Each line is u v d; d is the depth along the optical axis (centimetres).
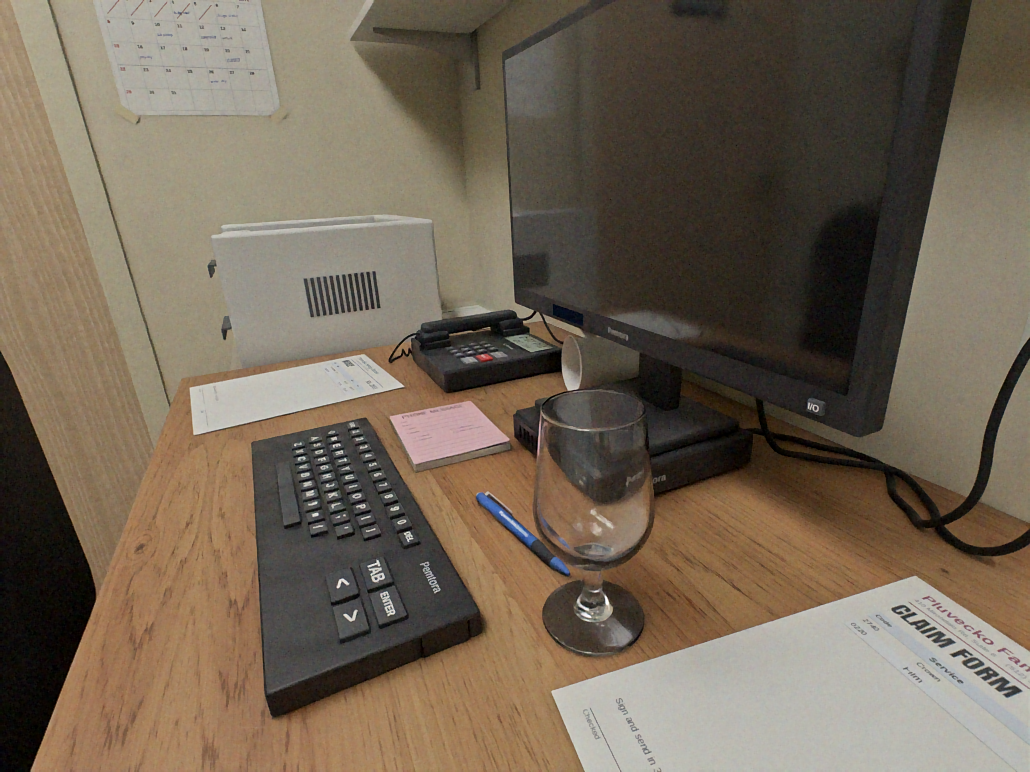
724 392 72.9
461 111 137.4
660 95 41.8
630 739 28.3
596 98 49.2
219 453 62.9
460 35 120.1
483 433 62.1
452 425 64.6
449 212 144.4
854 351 31.6
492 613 37.3
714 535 44.2
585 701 30.5
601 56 47.4
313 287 96.6
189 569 43.3
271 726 30.1
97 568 141.3
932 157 27.5
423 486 53.7
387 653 32.6
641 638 34.7
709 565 40.9
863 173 29.2
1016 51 39.6
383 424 68.5
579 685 31.5
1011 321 42.9
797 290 34.3
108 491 137.0
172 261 121.1
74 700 32.3
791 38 31.4
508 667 33.1
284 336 97.1
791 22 31.3
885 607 35.9
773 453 56.7
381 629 33.8
